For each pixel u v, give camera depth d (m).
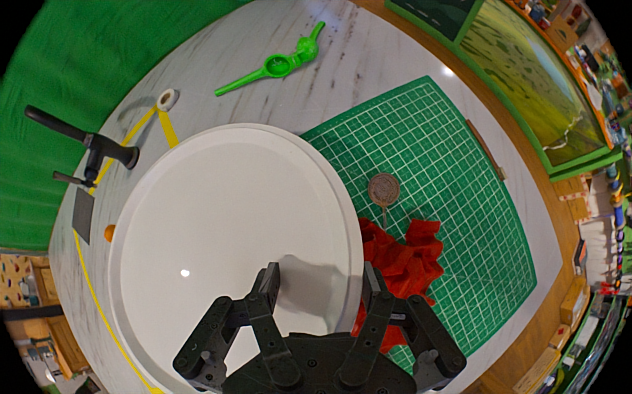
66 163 0.382
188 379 0.057
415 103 0.365
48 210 0.377
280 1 0.457
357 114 0.370
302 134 0.371
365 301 0.129
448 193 0.335
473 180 0.334
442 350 0.067
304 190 0.191
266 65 0.361
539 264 0.287
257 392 0.056
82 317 0.353
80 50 0.188
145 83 0.451
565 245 0.980
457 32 1.134
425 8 1.177
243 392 0.055
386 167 0.351
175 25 0.387
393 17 1.466
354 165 0.355
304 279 0.156
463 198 0.331
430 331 0.080
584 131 0.506
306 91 0.388
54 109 0.222
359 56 0.395
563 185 0.943
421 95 0.367
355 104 0.376
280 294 0.153
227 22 0.458
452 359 0.060
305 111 0.381
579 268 0.802
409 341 0.094
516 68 0.875
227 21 0.459
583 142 0.557
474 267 0.309
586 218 0.787
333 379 0.063
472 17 0.871
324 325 0.134
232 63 0.419
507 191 0.323
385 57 0.391
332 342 0.083
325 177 0.178
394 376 0.061
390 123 0.362
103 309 0.352
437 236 0.326
